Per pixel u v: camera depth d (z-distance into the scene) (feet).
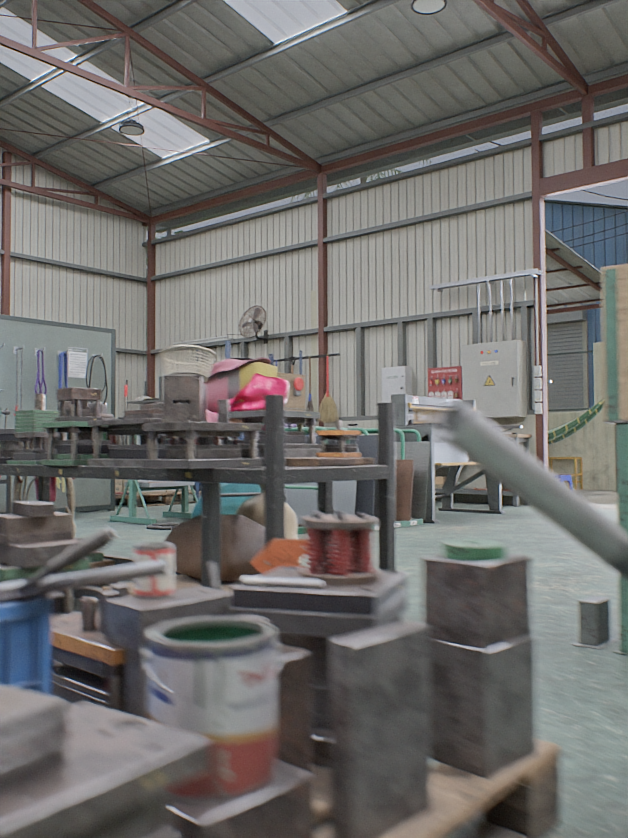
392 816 3.573
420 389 33.218
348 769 3.410
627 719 6.309
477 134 32.752
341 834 3.428
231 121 34.531
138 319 44.732
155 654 3.283
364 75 30.225
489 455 2.180
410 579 13.059
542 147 29.990
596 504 29.780
